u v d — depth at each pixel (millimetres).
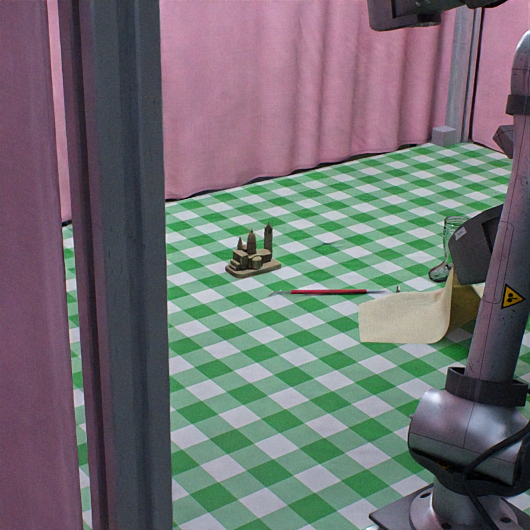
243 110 1905
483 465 916
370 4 1372
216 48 1827
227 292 1524
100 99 509
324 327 1426
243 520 1034
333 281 1567
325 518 1039
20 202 605
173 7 1743
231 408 1227
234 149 1920
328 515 1044
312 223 1788
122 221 543
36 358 647
